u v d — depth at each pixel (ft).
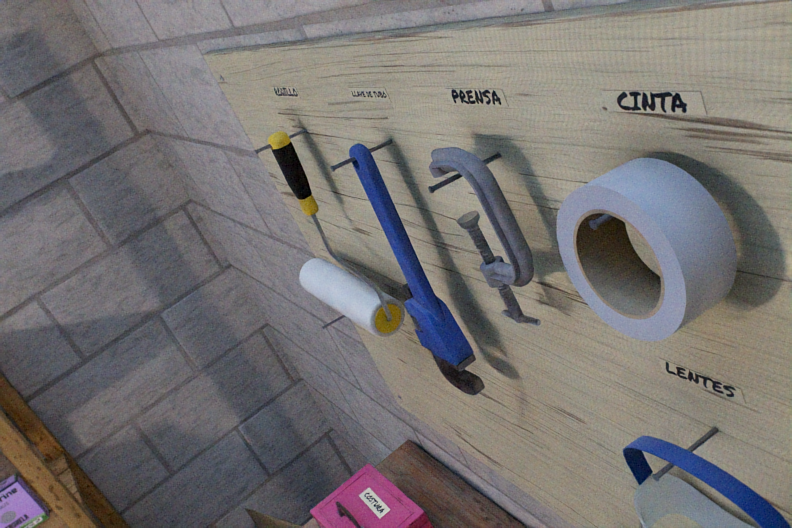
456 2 2.194
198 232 7.491
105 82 6.825
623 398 2.611
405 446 5.742
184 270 7.490
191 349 7.670
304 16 3.040
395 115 2.735
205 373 7.791
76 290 7.028
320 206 4.036
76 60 6.671
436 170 2.345
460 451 4.950
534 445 3.567
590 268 1.868
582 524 3.674
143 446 7.617
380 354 4.818
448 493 5.154
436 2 2.272
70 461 7.127
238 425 8.086
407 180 2.976
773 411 2.000
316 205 3.626
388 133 2.867
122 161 7.017
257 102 3.866
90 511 7.474
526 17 1.919
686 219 1.602
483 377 3.581
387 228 2.923
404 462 5.598
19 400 6.807
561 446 3.309
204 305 7.652
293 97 3.422
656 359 2.303
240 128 4.645
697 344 2.094
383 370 4.992
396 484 5.438
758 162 1.564
